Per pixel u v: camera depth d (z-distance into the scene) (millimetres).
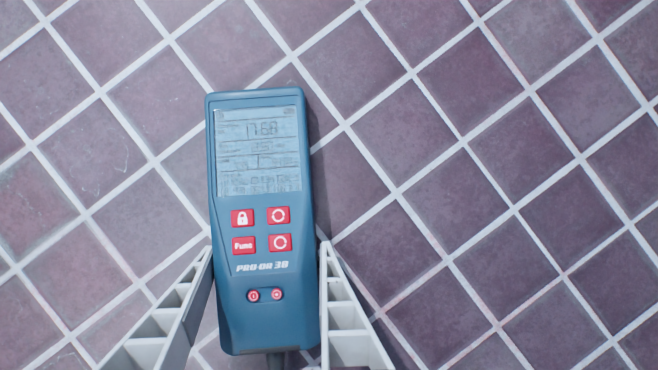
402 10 206
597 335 213
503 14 207
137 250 207
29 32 203
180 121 206
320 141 207
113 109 205
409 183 209
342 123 207
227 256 181
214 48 205
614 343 213
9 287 206
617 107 210
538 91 209
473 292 211
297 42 206
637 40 209
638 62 209
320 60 206
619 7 208
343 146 208
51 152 205
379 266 209
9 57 203
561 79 209
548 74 209
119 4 204
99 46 204
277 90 190
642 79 210
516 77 208
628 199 211
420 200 209
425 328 211
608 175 211
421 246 210
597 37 209
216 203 184
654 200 211
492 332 211
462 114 208
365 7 206
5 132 204
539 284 211
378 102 207
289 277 180
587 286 212
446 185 209
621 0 208
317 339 184
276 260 181
